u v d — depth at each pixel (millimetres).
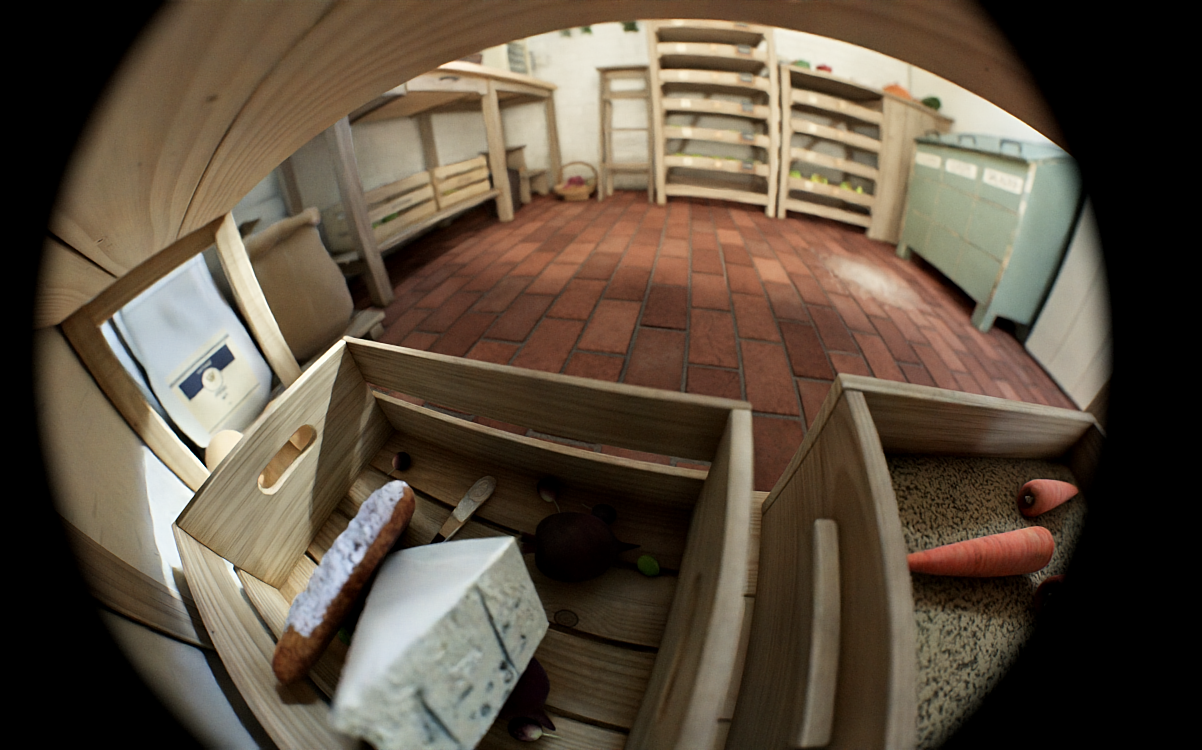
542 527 219
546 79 1829
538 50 1684
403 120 1337
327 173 1029
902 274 931
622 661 164
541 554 205
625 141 2000
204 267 385
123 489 83
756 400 527
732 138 1363
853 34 55
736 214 1571
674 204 1764
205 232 264
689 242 1200
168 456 217
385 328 884
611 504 282
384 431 356
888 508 87
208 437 384
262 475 317
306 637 81
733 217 1516
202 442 373
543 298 901
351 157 715
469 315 871
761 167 1398
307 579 203
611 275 986
